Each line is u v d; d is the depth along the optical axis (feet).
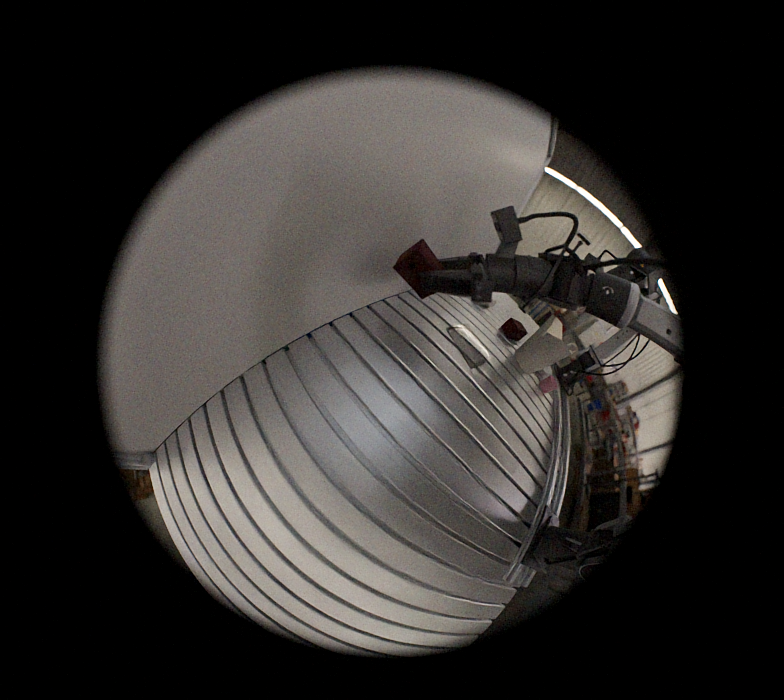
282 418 0.469
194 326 0.206
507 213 0.248
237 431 0.370
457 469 0.513
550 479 0.467
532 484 0.485
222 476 0.246
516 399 0.814
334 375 0.665
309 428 0.484
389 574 0.206
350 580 0.166
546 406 0.876
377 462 0.480
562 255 0.226
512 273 0.395
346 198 0.303
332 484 0.398
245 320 0.374
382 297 0.967
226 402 0.430
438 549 0.291
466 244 1.130
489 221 0.988
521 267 0.363
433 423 0.612
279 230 0.259
